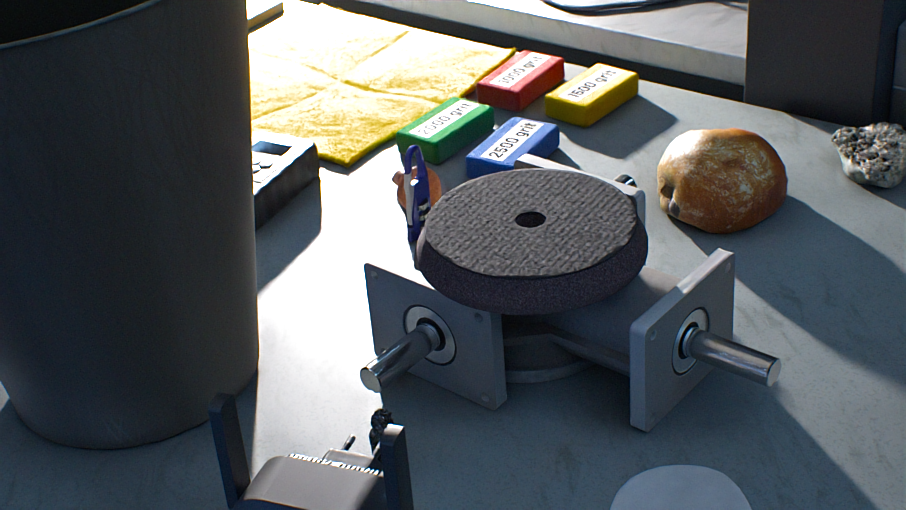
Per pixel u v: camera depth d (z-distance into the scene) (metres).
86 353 0.850
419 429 0.898
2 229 0.788
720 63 1.310
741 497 0.719
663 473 0.737
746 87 1.265
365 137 1.245
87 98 0.758
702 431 0.877
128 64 0.765
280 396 0.939
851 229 1.064
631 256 0.861
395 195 1.161
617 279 0.850
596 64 1.299
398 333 0.937
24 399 0.893
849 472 0.836
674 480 0.731
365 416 0.914
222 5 0.816
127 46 0.760
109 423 0.887
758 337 0.956
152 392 0.881
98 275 0.819
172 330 0.866
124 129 0.780
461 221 0.894
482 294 0.843
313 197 1.168
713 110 1.249
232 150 0.862
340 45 1.422
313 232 1.119
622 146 1.204
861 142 1.133
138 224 0.815
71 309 0.828
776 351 0.941
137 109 0.781
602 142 1.213
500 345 0.885
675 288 0.871
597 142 1.214
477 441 0.884
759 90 1.258
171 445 0.904
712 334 0.879
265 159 1.165
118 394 0.873
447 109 1.241
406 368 0.890
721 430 0.876
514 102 1.268
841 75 1.202
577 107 1.231
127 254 0.820
